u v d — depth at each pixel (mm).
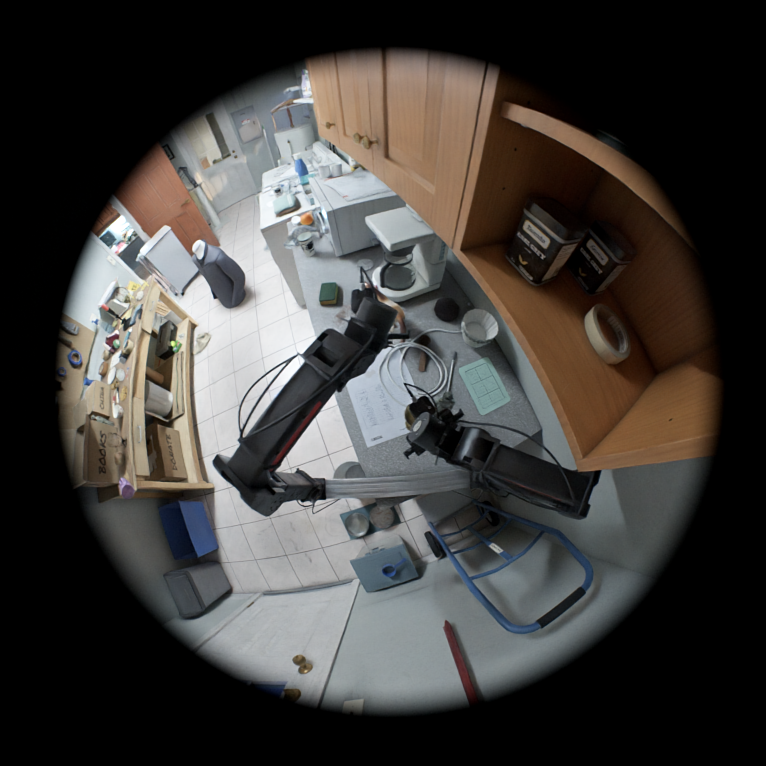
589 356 260
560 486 299
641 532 303
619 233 209
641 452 126
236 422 1683
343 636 627
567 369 254
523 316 279
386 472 716
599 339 247
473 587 513
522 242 267
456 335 866
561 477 305
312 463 1588
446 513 1455
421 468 718
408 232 638
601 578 376
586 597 349
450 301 875
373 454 735
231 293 1897
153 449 1116
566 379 249
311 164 1538
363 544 1395
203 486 1363
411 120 214
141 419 940
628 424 194
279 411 295
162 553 926
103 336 981
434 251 722
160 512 1118
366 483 681
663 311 201
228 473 253
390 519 1450
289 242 1045
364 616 788
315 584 1269
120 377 893
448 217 299
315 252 1037
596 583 372
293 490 416
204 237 2213
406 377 815
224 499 1469
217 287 1762
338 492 668
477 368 820
